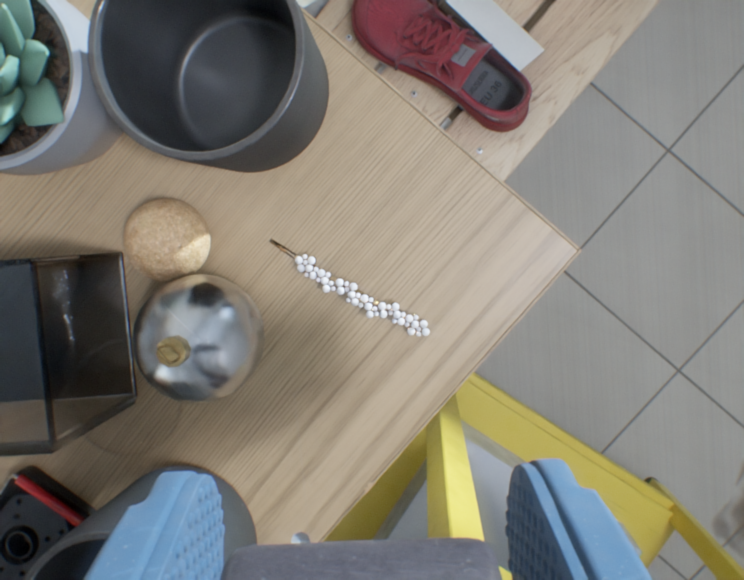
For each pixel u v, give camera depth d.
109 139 0.307
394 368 0.321
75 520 0.324
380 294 0.319
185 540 0.122
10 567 0.324
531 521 0.130
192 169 0.321
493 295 0.315
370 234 0.317
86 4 0.319
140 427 0.333
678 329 1.240
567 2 0.782
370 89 0.313
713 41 1.199
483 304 0.316
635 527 1.121
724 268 1.226
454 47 0.706
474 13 0.732
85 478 0.337
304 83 0.244
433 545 0.072
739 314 1.230
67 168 0.326
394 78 0.803
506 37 0.743
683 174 1.220
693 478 1.258
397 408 0.322
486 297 0.316
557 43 0.786
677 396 1.249
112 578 0.107
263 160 0.277
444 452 0.610
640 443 1.260
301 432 0.327
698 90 1.207
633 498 1.117
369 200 0.316
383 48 0.766
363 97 0.313
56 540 0.327
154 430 0.332
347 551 0.072
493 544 1.037
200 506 0.135
